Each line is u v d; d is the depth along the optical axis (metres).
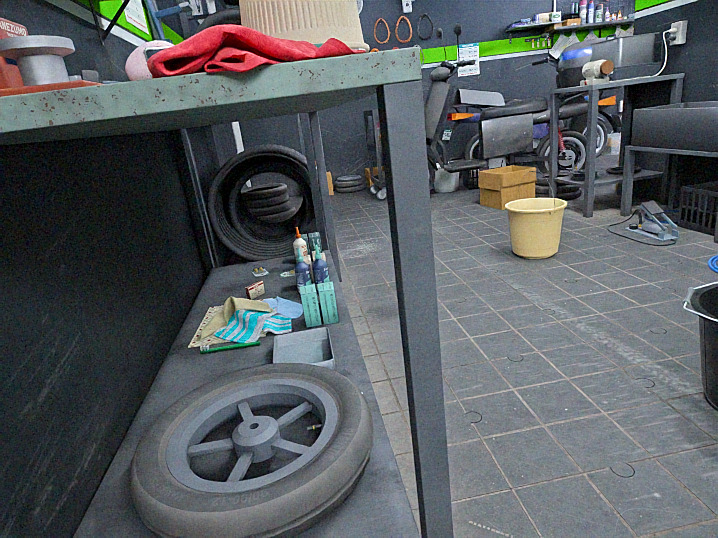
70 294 0.983
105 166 1.274
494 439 1.136
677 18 2.656
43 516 0.781
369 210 3.889
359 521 0.746
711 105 2.466
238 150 4.343
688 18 2.586
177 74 0.420
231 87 0.428
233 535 0.682
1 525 0.685
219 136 3.400
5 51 0.462
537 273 2.113
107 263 1.186
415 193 0.485
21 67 0.477
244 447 0.859
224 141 3.612
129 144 1.490
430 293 0.525
